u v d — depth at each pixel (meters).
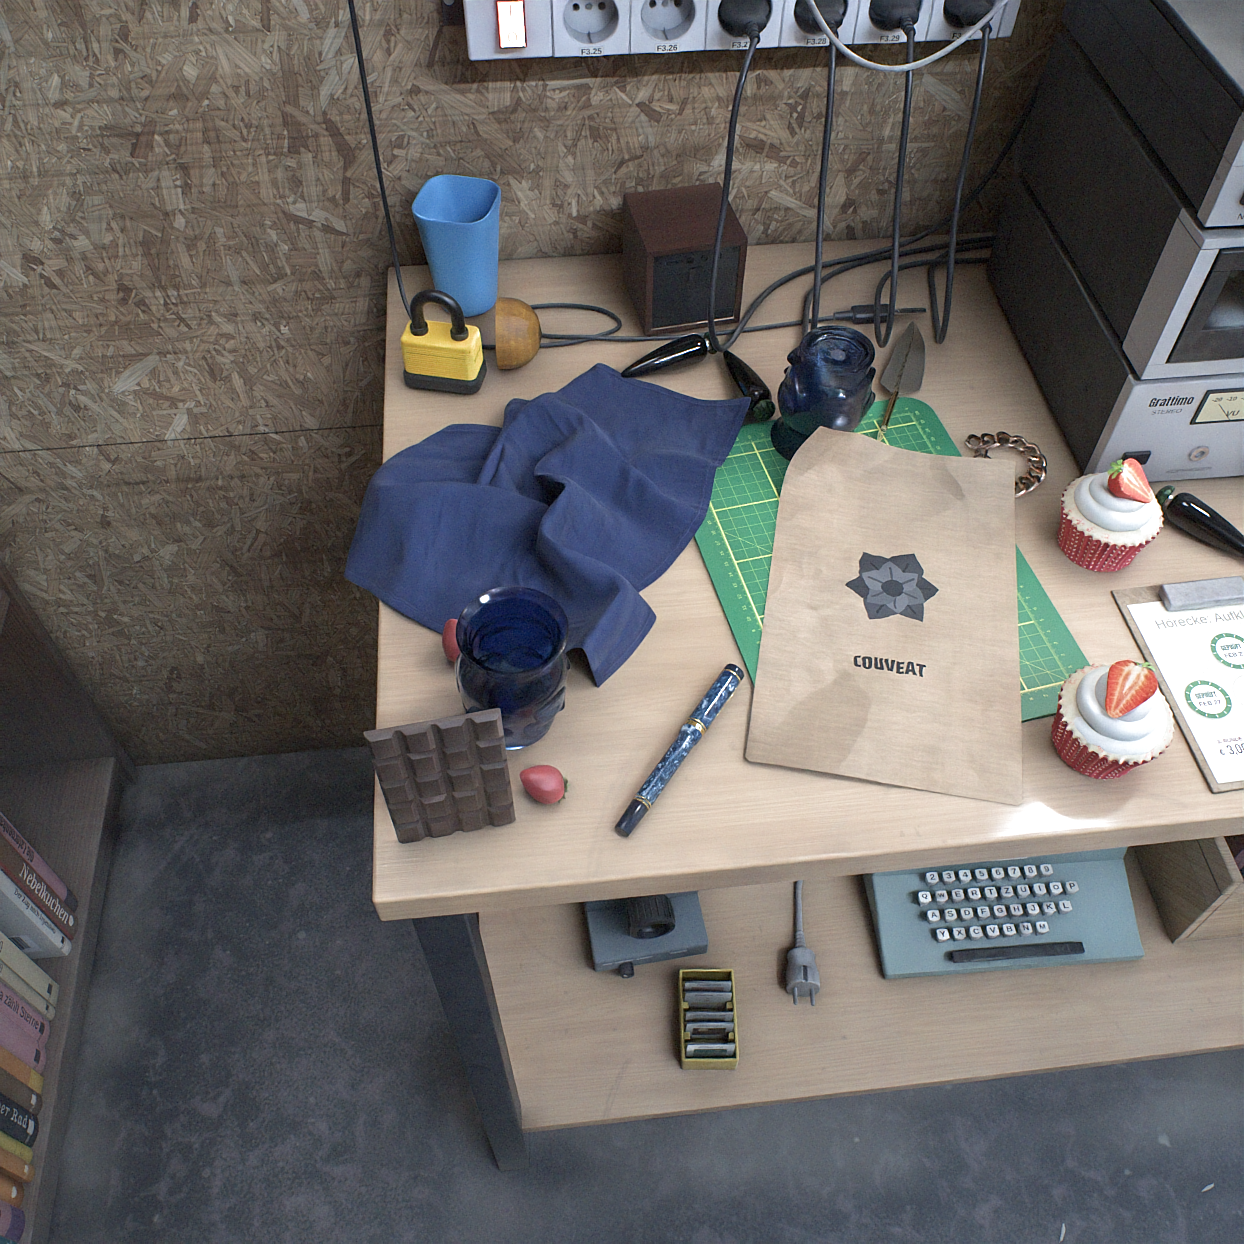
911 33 0.814
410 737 0.593
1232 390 0.786
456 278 0.939
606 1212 1.283
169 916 1.491
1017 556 0.817
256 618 1.393
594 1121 1.214
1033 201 0.907
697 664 0.763
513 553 0.817
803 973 1.273
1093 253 0.816
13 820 1.484
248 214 0.969
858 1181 1.304
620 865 0.675
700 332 0.969
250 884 1.518
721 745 0.725
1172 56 0.697
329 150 0.932
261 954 1.461
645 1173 1.308
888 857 0.688
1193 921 1.281
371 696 1.549
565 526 0.790
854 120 0.960
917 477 0.861
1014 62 0.934
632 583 0.802
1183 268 0.707
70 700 1.434
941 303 0.995
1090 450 0.845
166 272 1.004
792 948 1.326
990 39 0.916
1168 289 0.726
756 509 0.843
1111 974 1.309
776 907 1.356
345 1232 1.269
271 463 1.196
